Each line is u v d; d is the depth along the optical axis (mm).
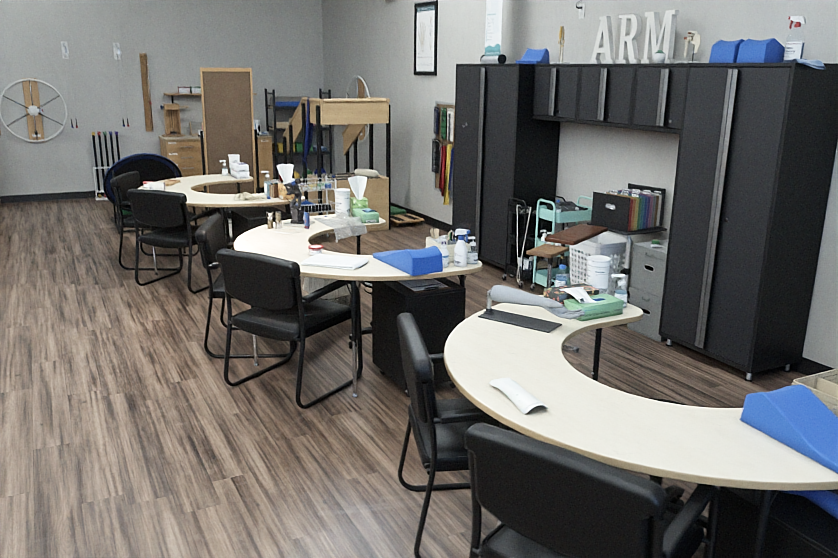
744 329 4464
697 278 4744
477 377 2680
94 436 3770
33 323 5411
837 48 4238
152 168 8488
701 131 4582
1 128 9879
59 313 5635
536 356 2883
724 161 4420
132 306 5818
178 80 10715
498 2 6711
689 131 4666
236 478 3399
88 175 10497
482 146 6809
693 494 2108
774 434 2247
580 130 6314
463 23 7789
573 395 2540
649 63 5103
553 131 6519
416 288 4174
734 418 2384
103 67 10241
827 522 2165
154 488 3312
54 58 9951
